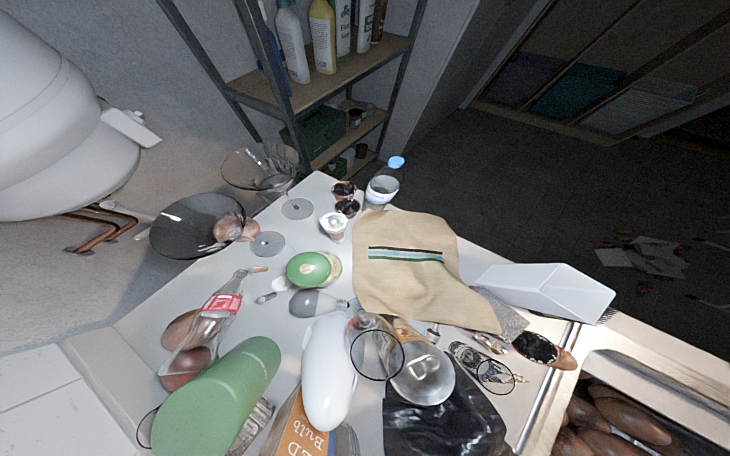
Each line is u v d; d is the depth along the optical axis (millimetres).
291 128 584
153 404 219
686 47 1038
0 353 197
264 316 279
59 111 196
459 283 257
